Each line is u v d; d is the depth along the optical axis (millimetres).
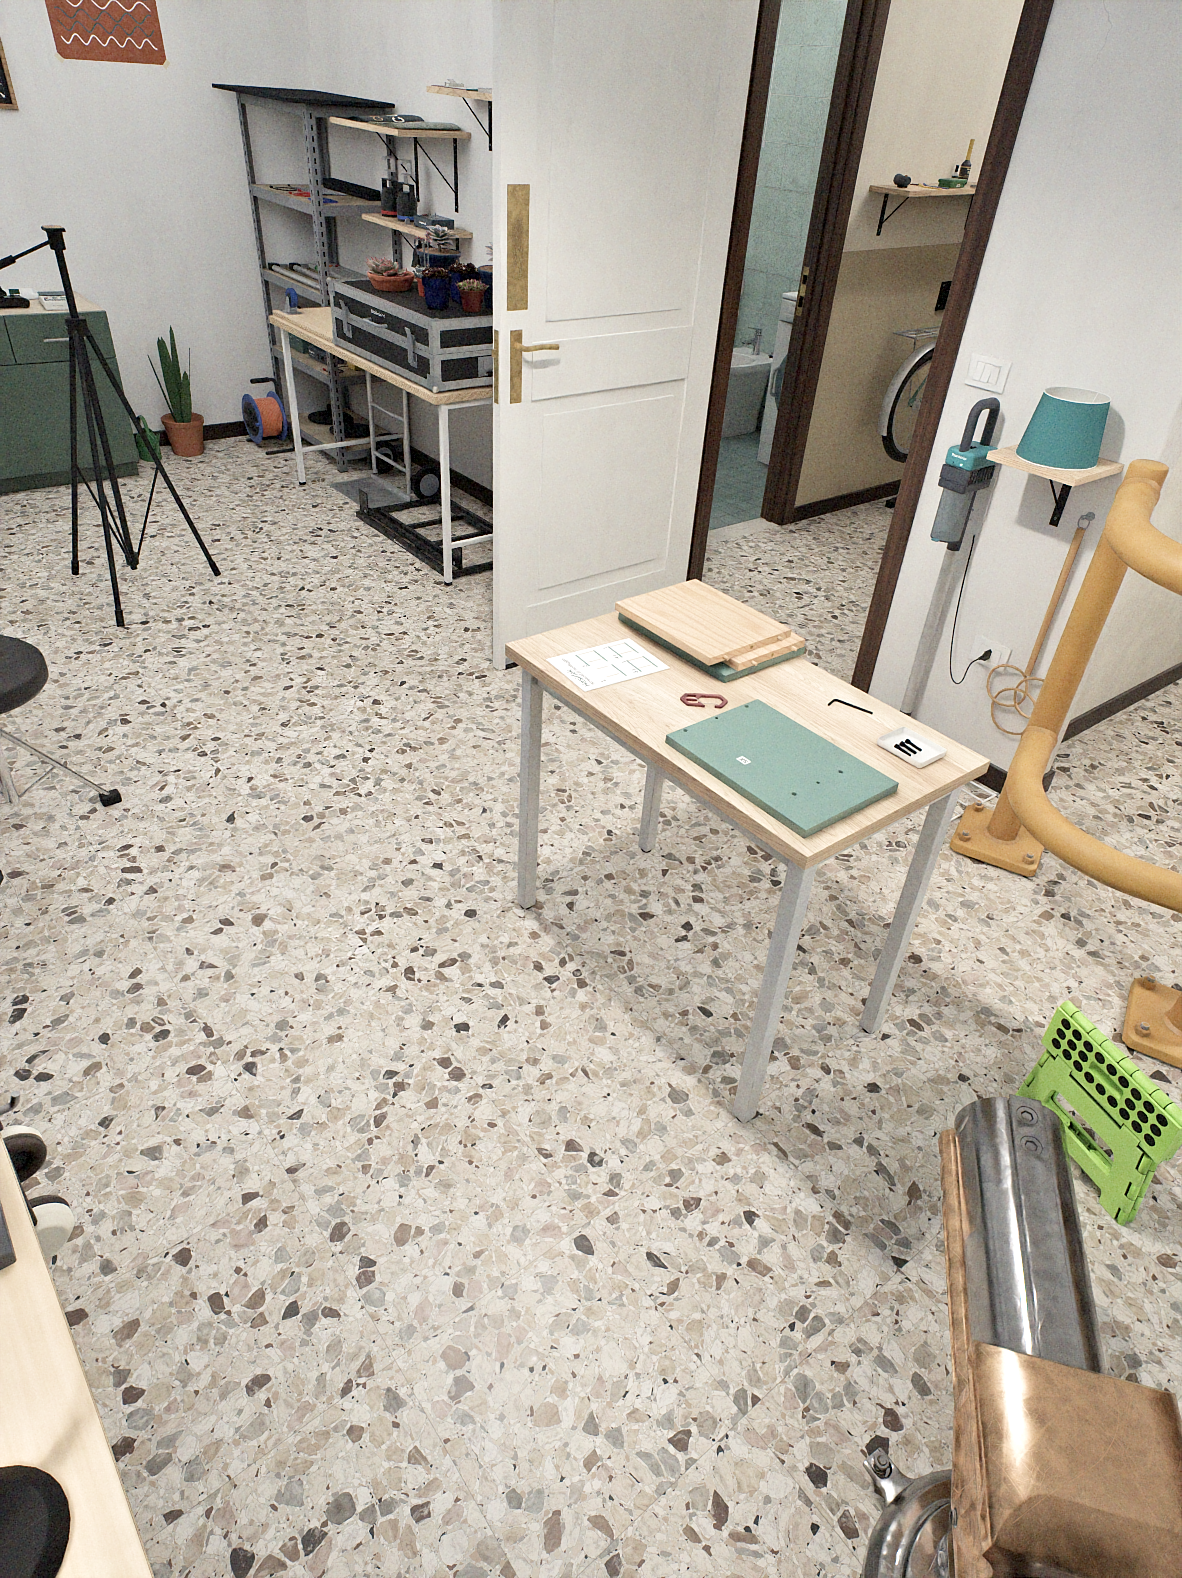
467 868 2637
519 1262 1781
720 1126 2035
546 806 2880
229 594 3865
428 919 2471
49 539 4166
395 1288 1732
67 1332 942
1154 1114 1791
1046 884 2730
